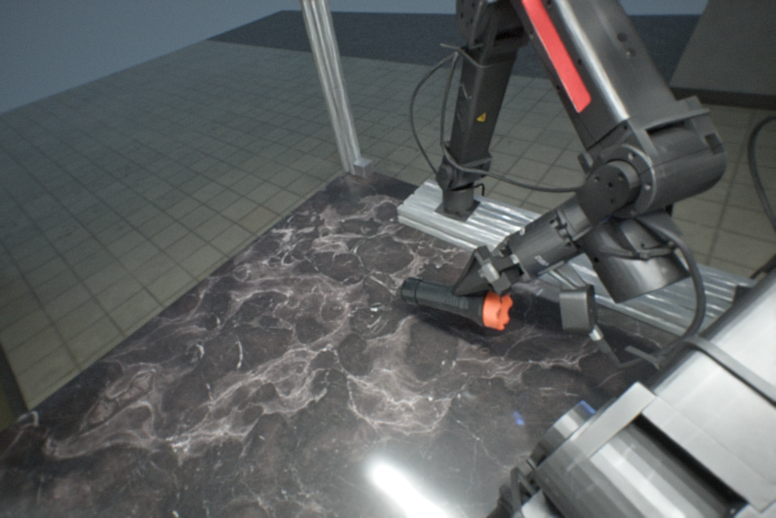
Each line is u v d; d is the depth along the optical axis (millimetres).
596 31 274
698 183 257
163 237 2129
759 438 133
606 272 318
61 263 2092
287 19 5965
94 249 2144
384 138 2586
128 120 3638
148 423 526
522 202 1880
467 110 479
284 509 426
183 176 2631
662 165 247
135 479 475
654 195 251
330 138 2711
